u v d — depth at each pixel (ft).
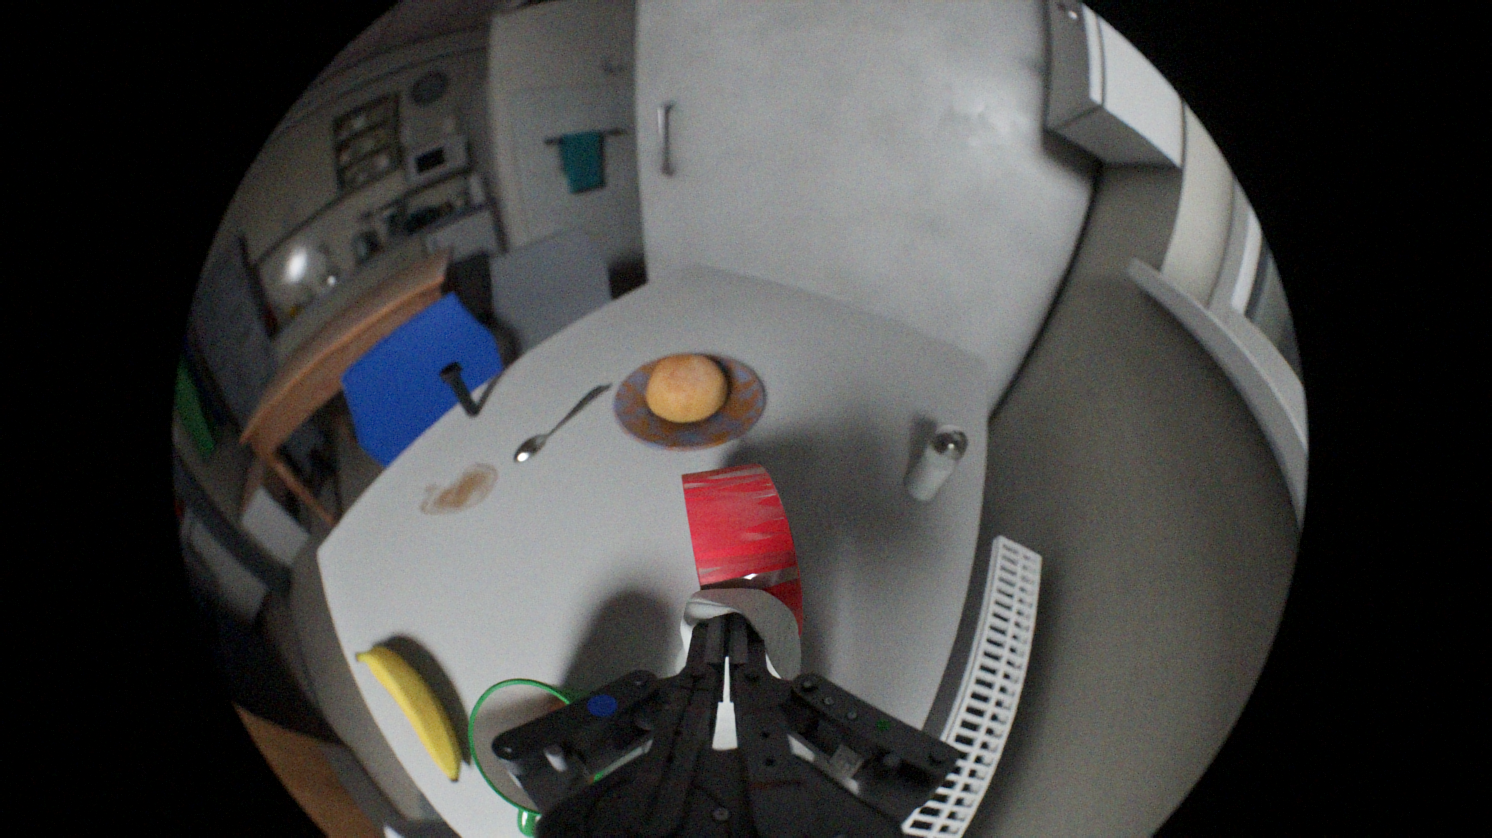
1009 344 1.977
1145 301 0.603
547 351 1.585
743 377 1.372
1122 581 0.520
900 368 1.570
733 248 2.713
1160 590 0.350
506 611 0.768
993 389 2.272
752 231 2.513
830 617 0.823
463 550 0.868
